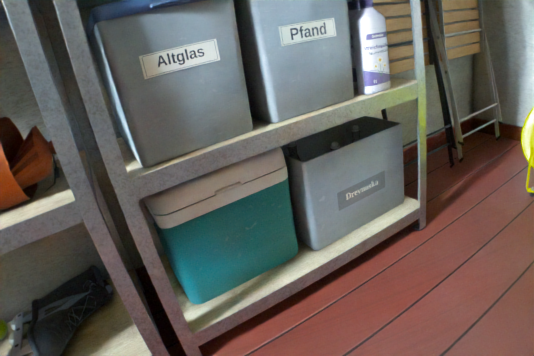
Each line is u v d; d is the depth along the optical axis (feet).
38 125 2.885
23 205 2.072
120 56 1.976
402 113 5.450
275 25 2.467
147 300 3.683
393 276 3.465
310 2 2.558
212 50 2.277
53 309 2.772
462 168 5.307
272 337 3.011
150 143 2.243
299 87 2.740
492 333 2.608
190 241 2.803
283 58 2.586
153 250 2.360
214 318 2.872
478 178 4.939
